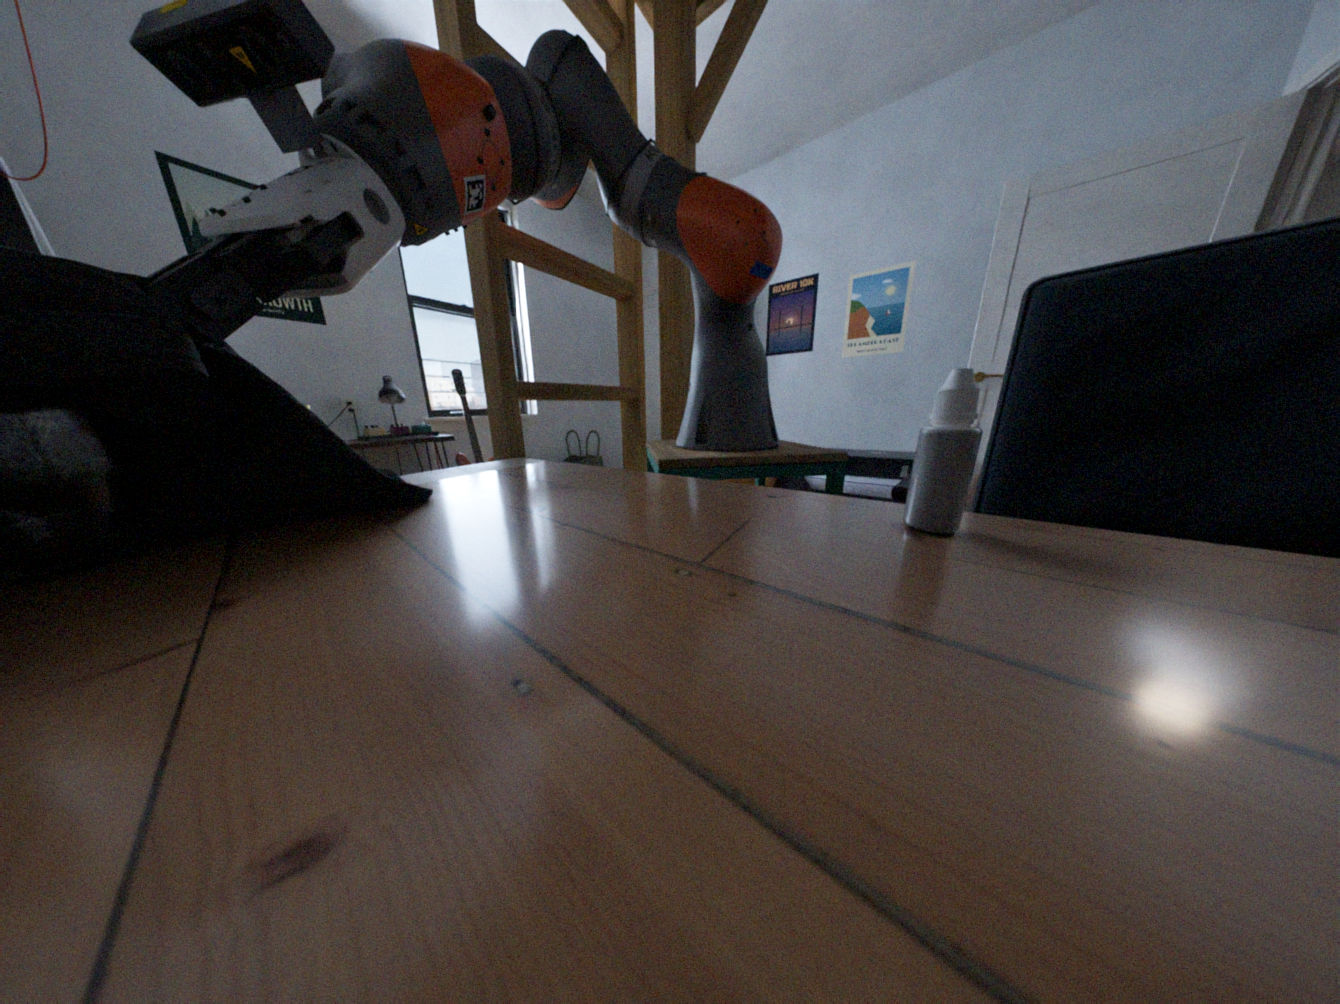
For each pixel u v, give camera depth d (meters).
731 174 2.605
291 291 0.223
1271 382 0.392
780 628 0.093
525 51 1.637
